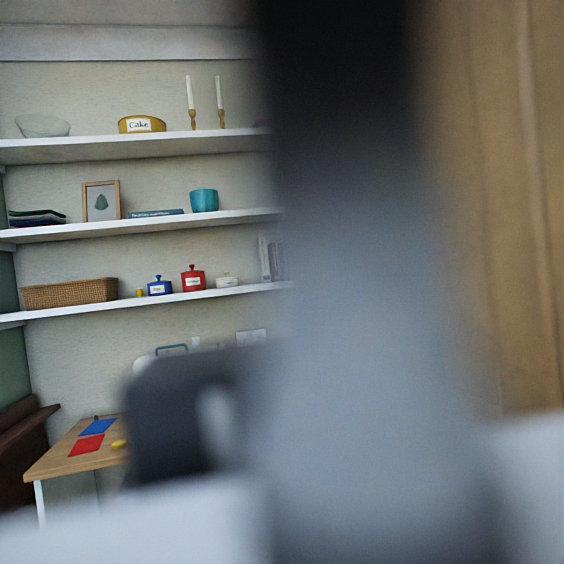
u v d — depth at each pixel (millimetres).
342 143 56
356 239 56
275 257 62
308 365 60
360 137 56
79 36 1568
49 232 1408
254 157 62
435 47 57
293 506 65
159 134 1475
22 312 1396
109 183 1549
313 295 59
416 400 57
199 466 197
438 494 58
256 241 65
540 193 518
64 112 1610
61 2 1405
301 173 58
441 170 59
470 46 610
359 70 55
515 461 156
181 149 1619
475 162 646
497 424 67
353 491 59
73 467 1195
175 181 1700
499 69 556
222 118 1629
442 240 58
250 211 67
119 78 1648
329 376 59
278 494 67
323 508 61
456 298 60
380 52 55
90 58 1615
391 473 58
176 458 195
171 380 195
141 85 1666
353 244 57
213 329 1743
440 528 59
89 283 1450
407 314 57
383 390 57
